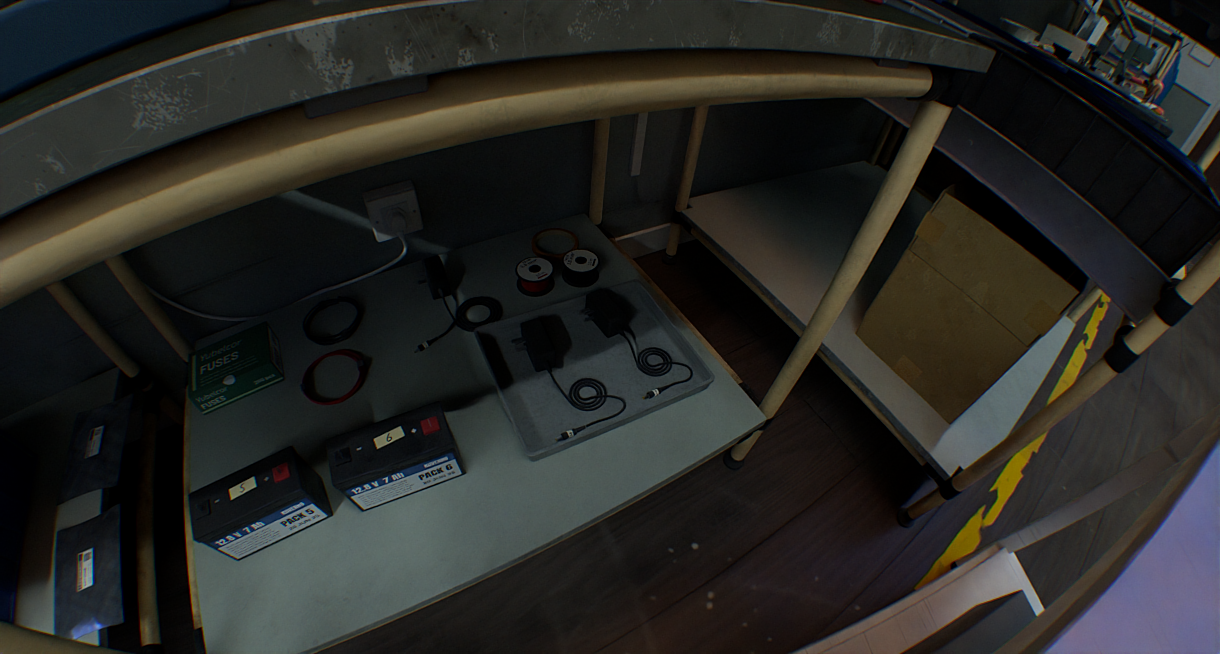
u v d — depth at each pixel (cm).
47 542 36.8
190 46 8.3
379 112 12.5
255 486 42.7
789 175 133.9
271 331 65.1
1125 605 12.3
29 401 49.6
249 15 10.6
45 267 8.3
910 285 70.0
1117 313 138.2
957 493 64.5
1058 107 40.7
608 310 72.8
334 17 9.3
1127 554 14.6
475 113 14.1
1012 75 44.1
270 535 45.1
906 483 82.9
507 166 82.8
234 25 9.6
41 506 39.5
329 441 48.0
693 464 61.8
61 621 30.8
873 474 84.0
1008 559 57.4
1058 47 113.4
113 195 8.9
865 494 80.9
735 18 15.7
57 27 7.3
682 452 62.6
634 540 72.6
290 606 42.4
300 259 71.2
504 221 91.6
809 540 74.3
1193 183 40.9
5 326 41.1
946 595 54.0
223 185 10.8
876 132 143.1
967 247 58.9
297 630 40.8
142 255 52.5
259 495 42.2
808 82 21.3
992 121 49.1
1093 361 115.2
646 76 16.7
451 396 64.9
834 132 130.1
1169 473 86.0
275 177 11.7
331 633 41.5
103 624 32.9
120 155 8.0
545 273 79.0
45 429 47.1
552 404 65.4
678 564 70.4
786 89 20.9
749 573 70.0
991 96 47.8
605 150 85.9
